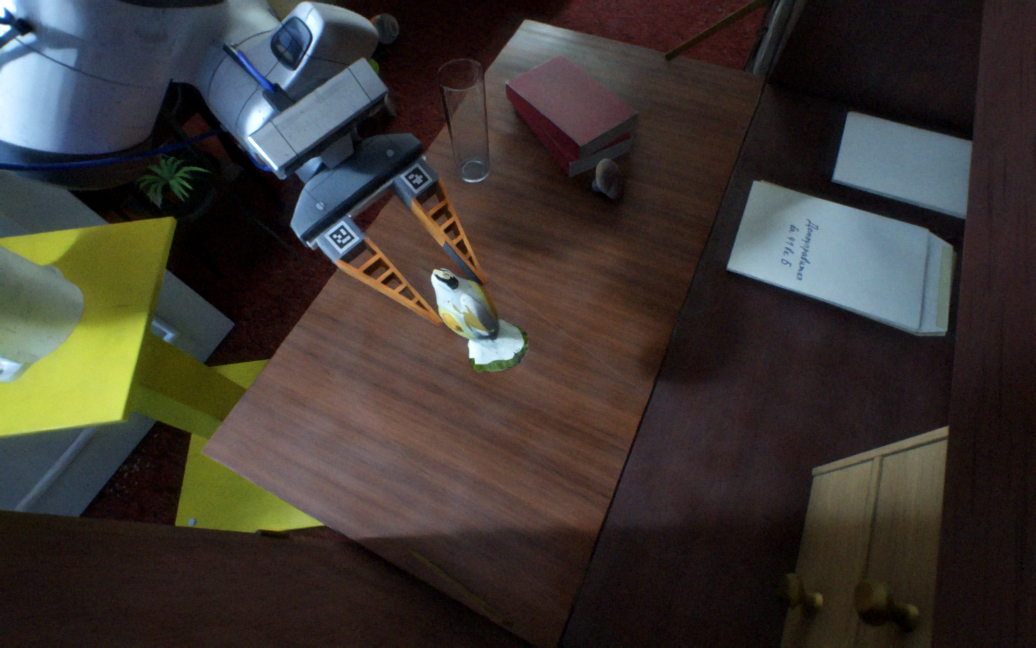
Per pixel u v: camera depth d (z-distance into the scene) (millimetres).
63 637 119
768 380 532
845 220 614
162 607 159
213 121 1341
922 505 324
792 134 700
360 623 250
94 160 293
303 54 295
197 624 160
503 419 527
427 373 556
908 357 537
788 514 470
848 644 338
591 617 439
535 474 499
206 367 956
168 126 1247
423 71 1996
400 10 2204
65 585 141
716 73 768
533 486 493
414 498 494
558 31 838
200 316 1343
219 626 166
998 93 106
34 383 618
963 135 683
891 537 341
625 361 551
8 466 1044
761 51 833
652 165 685
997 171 95
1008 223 86
